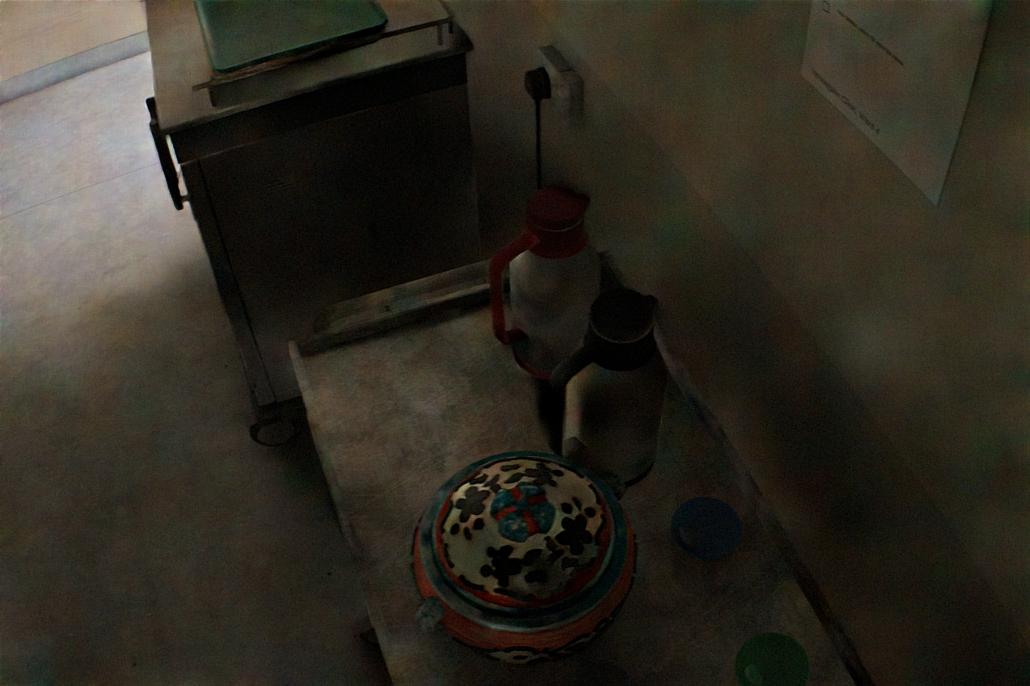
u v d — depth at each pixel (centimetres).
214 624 194.7
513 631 84.8
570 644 86.3
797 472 112.9
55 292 265.4
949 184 70.9
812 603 100.1
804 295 99.6
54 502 215.8
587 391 101.3
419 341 128.9
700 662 97.3
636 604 102.4
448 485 94.9
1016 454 71.6
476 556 86.3
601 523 89.0
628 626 100.6
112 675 185.6
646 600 102.6
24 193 299.8
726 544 95.6
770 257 104.2
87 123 325.6
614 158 139.0
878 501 96.0
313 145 165.4
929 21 65.9
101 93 339.1
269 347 196.3
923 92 69.9
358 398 122.8
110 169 304.6
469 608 85.9
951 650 87.8
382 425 119.8
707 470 113.7
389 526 110.1
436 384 123.9
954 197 70.8
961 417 78.2
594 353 97.2
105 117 327.1
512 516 85.7
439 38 160.3
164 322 255.0
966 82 64.5
